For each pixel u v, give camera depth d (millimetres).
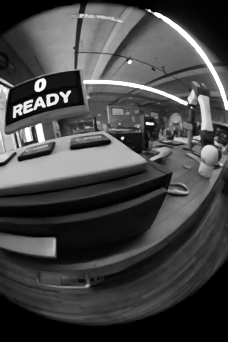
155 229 110
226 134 2234
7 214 58
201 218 602
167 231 98
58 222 59
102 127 9606
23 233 57
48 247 51
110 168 78
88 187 76
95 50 1545
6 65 570
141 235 108
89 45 1273
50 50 1145
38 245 51
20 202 59
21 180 70
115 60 2133
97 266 74
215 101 1959
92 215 64
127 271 443
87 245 81
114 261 78
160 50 967
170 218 118
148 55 1454
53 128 309
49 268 64
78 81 230
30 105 214
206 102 174
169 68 1781
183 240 510
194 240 422
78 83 232
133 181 76
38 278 72
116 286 313
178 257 368
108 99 8188
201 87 157
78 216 64
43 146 126
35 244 51
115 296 211
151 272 358
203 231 432
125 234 88
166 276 247
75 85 231
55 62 1842
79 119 8808
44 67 1920
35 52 978
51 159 101
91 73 3165
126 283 325
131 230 87
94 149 114
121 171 81
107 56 1680
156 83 3367
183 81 2273
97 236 75
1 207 52
